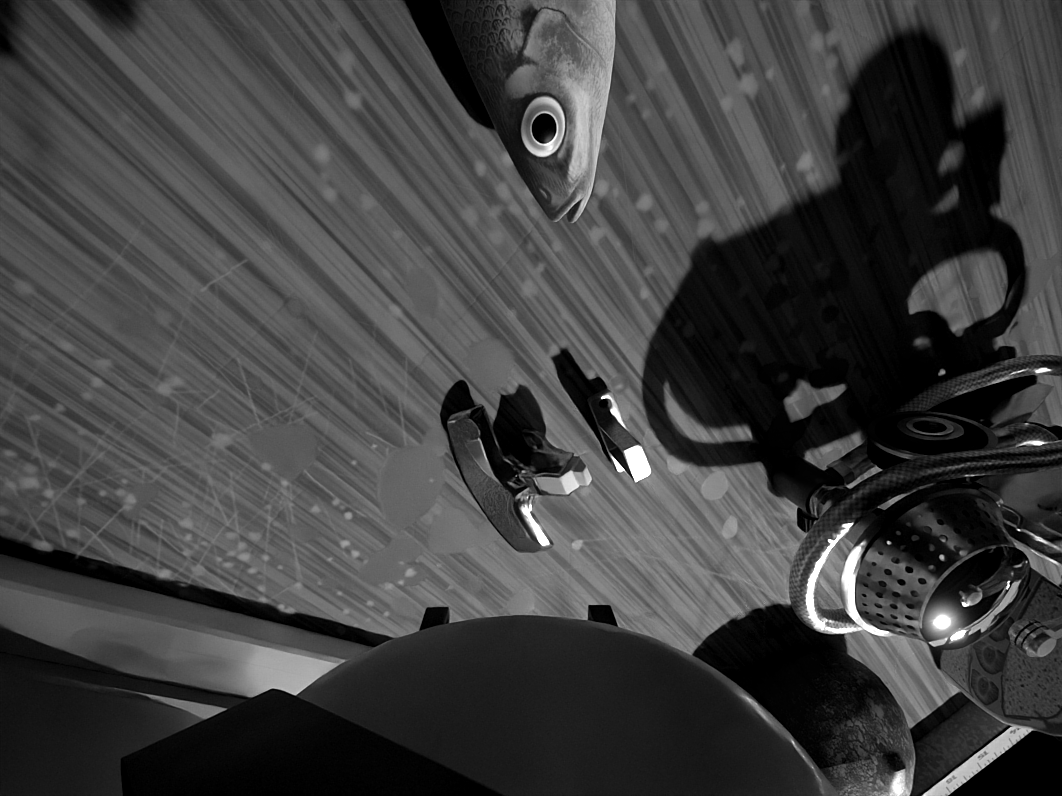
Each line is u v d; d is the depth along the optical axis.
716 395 0.222
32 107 0.139
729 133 0.183
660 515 0.239
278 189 0.158
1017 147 0.213
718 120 0.181
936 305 0.232
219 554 0.195
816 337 0.223
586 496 0.225
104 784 0.161
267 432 0.181
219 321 0.167
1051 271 0.240
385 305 0.177
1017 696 0.279
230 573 0.199
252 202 0.157
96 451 0.173
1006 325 0.245
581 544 0.234
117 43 0.139
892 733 0.259
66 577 0.178
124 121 0.145
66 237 0.151
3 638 0.172
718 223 0.194
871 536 0.176
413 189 0.166
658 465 0.228
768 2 0.172
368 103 0.155
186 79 0.144
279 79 0.149
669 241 0.192
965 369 0.249
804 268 0.210
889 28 0.184
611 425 0.202
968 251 0.225
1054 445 0.184
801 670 0.279
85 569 0.186
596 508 0.229
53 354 0.160
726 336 0.213
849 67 0.185
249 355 0.172
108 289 0.157
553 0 0.124
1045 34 0.198
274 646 0.198
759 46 0.176
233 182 0.155
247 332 0.170
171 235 0.156
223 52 0.144
